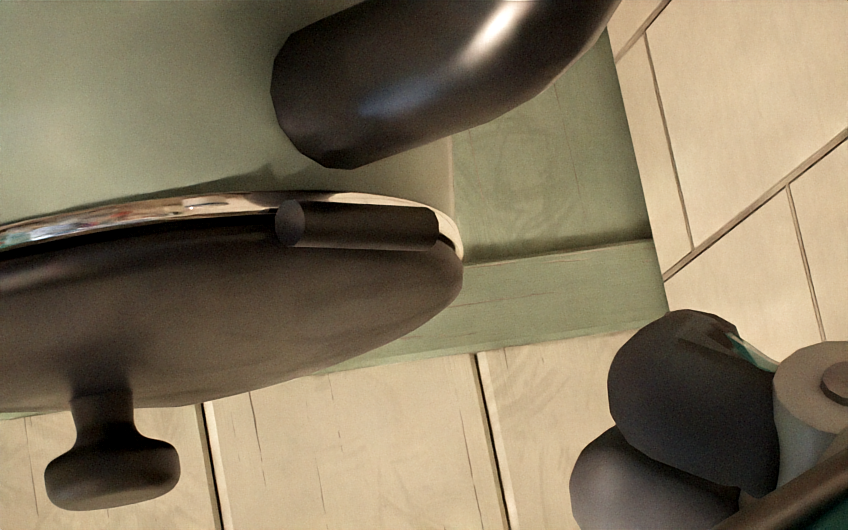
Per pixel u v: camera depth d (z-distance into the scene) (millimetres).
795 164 747
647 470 133
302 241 311
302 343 359
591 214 901
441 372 867
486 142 900
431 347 863
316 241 312
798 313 761
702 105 822
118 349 335
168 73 312
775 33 749
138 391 369
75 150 309
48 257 306
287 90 316
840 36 700
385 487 849
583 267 886
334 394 855
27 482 819
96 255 306
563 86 914
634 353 125
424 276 346
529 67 291
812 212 739
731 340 126
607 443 135
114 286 311
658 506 132
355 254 326
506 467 863
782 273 770
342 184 325
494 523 855
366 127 309
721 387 122
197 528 829
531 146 904
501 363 874
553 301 879
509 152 901
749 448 121
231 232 312
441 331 865
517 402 871
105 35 311
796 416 118
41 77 309
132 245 307
